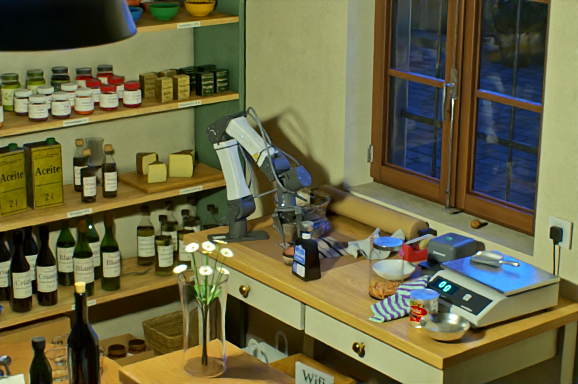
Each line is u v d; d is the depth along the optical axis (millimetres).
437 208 4243
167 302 5215
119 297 4675
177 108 5007
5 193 4364
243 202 4117
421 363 3398
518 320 3539
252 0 4700
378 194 4392
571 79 3546
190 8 4662
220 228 4292
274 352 4897
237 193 4104
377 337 3491
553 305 3606
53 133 4685
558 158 3638
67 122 4354
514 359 3542
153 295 5161
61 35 1768
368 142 4484
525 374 3900
